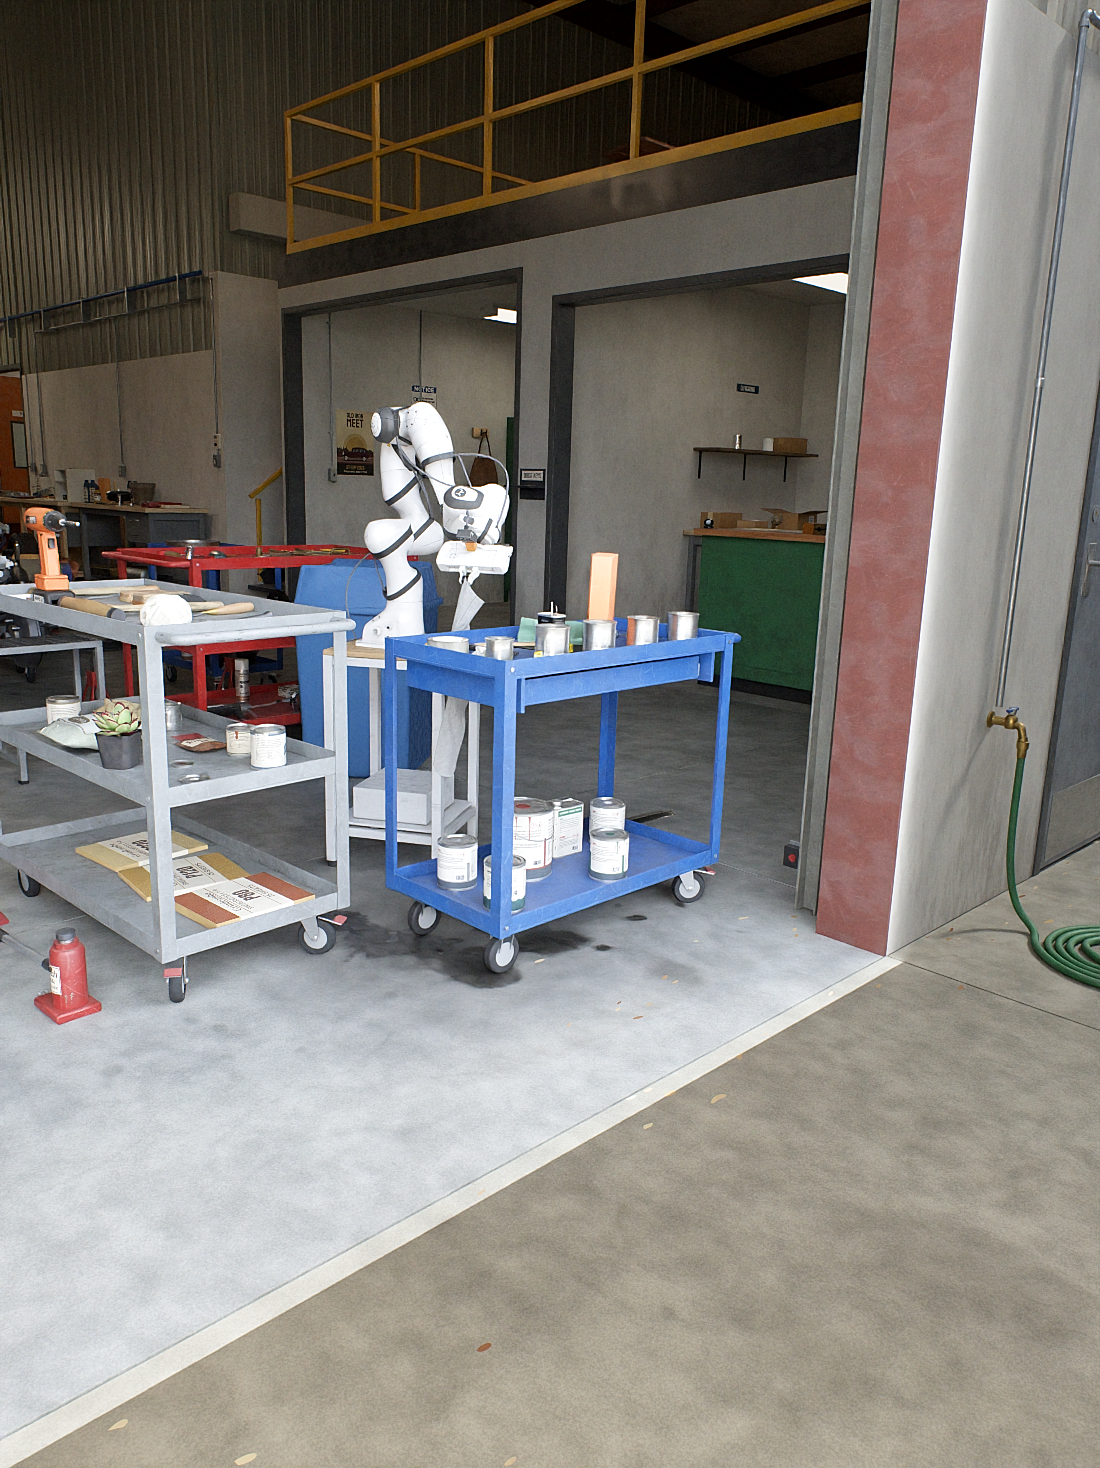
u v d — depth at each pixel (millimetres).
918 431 2615
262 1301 1614
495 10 11220
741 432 8752
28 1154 1944
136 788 2390
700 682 6814
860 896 2905
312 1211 1815
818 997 2637
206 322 9962
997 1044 2436
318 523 9572
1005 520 2914
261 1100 2133
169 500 10907
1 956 2731
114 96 10614
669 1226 1804
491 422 10722
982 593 2897
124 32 10308
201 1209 1812
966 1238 1795
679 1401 1458
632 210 6304
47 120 11771
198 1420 1407
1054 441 3041
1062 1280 1705
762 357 8766
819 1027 2490
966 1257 1751
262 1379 1474
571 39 11970
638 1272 1696
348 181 10414
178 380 10436
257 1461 1351
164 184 10171
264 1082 2197
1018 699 3193
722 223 5885
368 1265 1694
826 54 13310
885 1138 2068
